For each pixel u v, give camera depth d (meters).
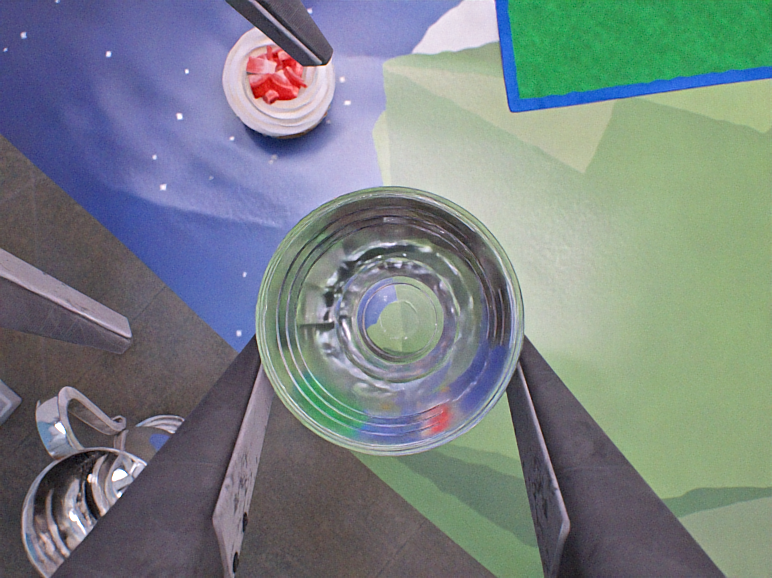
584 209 0.427
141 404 0.412
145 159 0.414
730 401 0.429
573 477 0.114
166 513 0.106
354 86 0.421
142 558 0.098
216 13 0.418
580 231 0.426
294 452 0.416
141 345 0.412
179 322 0.414
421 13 0.424
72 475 0.314
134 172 0.413
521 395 0.140
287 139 0.418
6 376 0.408
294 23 0.135
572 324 0.425
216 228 0.415
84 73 0.413
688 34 0.430
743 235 0.432
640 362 0.427
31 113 0.411
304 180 0.418
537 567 0.421
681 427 0.427
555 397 0.134
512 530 0.421
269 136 0.418
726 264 0.431
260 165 0.417
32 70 0.411
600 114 0.428
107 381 0.411
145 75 0.415
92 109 0.413
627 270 0.427
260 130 0.383
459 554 0.420
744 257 0.431
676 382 0.428
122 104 0.414
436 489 0.419
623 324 0.427
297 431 0.416
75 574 0.096
